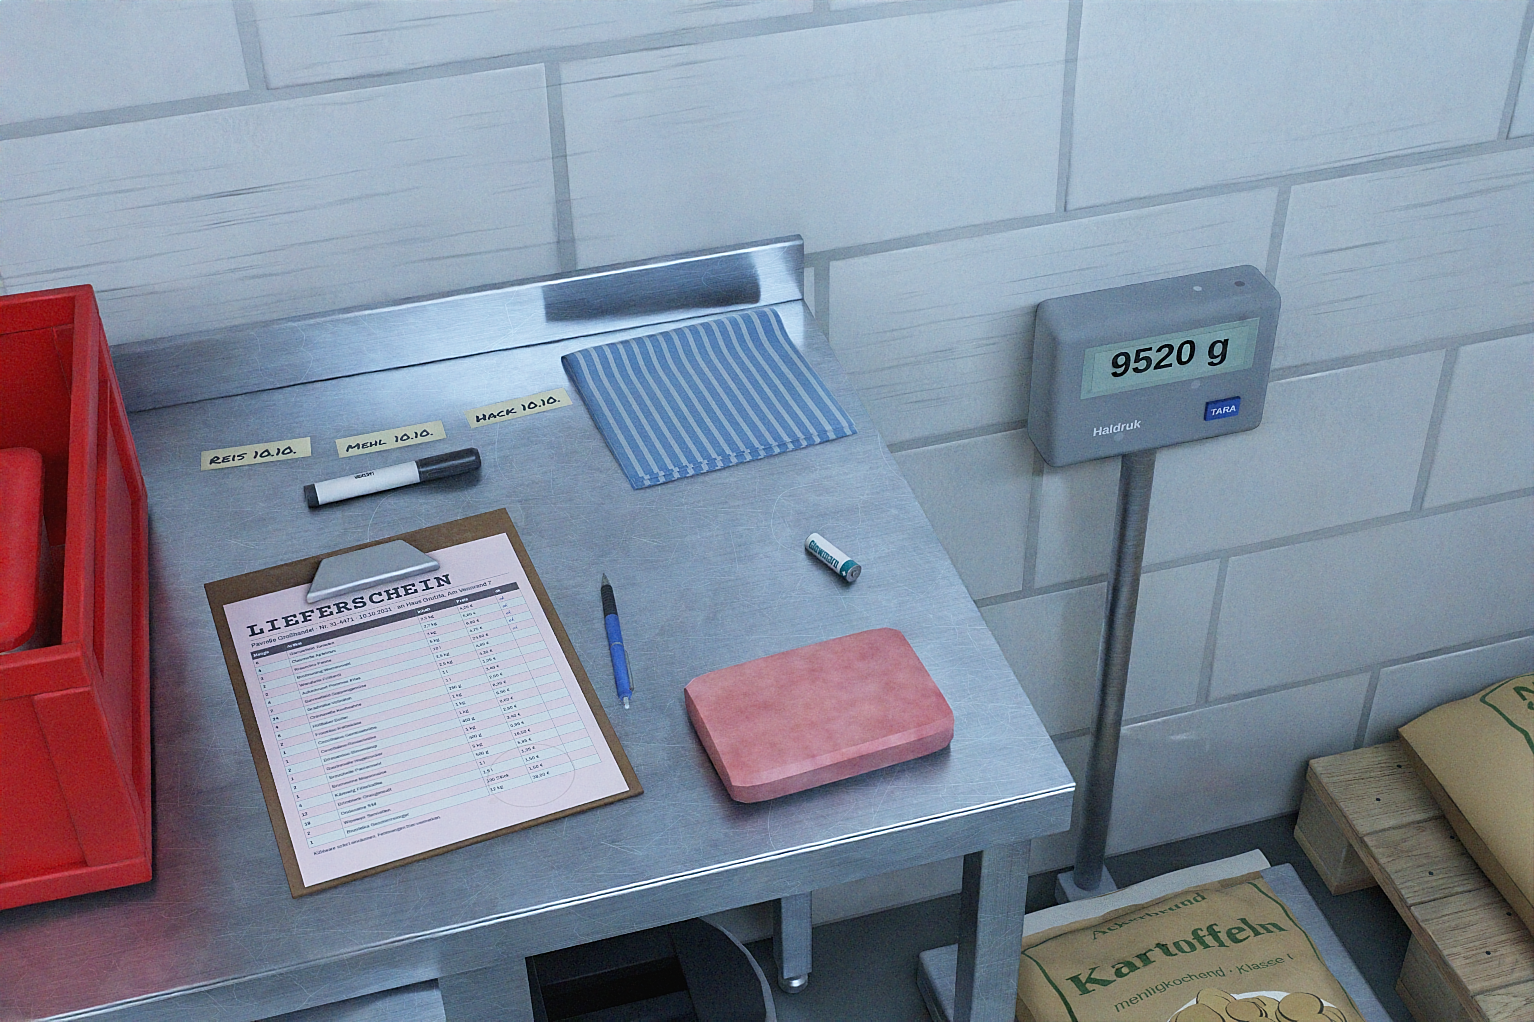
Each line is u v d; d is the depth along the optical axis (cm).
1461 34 182.0
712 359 167.9
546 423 161.8
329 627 142.2
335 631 141.9
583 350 167.4
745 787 126.9
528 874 124.6
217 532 151.5
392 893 123.5
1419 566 224.5
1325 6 176.1
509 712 135.2
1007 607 210.1
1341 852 231.1
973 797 129.1
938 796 129.2
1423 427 211.5
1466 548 225.0
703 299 172.7
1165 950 202.8
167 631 142.8
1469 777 216.7
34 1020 116.5
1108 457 187.0
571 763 131.4
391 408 163.8
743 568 147.3
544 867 125.0
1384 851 223.6
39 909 123.0
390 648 140.4
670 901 125.6
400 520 152.3
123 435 146.0
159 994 117.9
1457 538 223.5
